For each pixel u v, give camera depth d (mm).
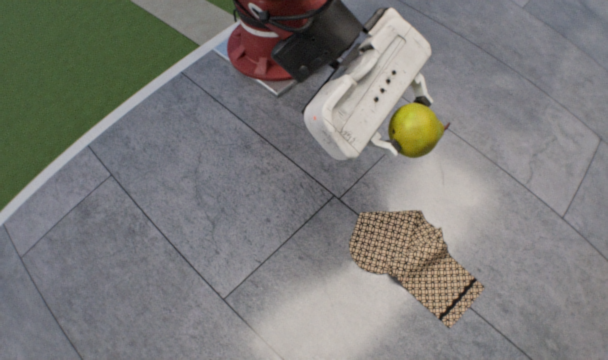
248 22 785
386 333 625
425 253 646
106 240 726
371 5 976
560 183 722
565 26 937
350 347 619
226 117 836
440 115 810
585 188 713
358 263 680
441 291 647
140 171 790
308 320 643
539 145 765
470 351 599
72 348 633
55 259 713
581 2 998
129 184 778
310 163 775
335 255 691
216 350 628
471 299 636
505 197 718
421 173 752
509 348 593
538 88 834
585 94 823
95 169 800
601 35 927
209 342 634
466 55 885
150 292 677
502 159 755
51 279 694
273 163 780
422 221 706
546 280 638
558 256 656
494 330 610
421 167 757
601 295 609
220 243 712
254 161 784
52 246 725
